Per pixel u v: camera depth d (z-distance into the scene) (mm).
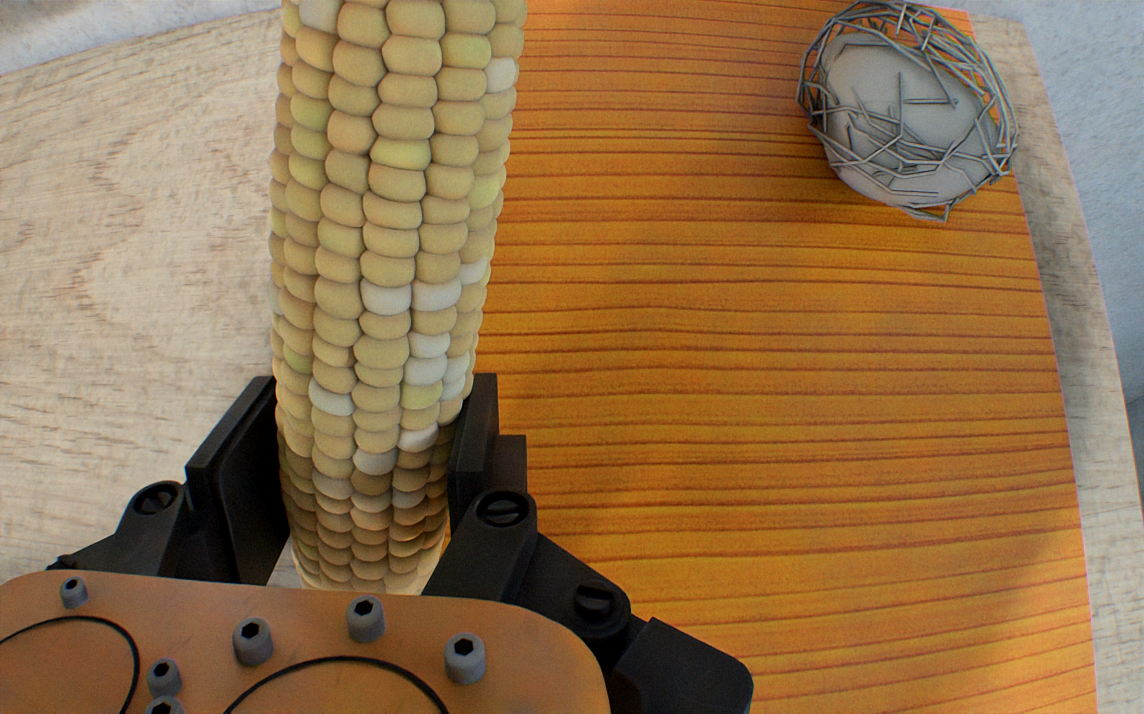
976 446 215
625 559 207
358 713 62
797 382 222
